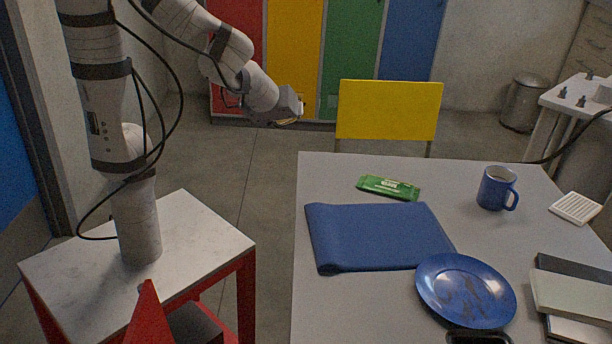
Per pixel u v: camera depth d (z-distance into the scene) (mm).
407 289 909
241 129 2972
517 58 3230
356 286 907
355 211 1108
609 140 1458
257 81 858
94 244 1068
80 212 2085
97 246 1063
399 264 958
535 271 935
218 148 2745
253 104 913
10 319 1630
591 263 1011
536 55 3217
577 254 1034
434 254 992
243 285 1154
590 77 1707
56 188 1868
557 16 3070
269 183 2461
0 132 1599
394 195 1168
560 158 1614
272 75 2780
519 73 3148
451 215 1128
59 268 998
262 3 2549
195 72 3299
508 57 3226
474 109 3448
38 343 1556
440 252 999
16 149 1695
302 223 1064
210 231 1133
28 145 1743
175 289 968
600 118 1418
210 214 1190
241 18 2594
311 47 2684
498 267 981
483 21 3089
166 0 720
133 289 961
